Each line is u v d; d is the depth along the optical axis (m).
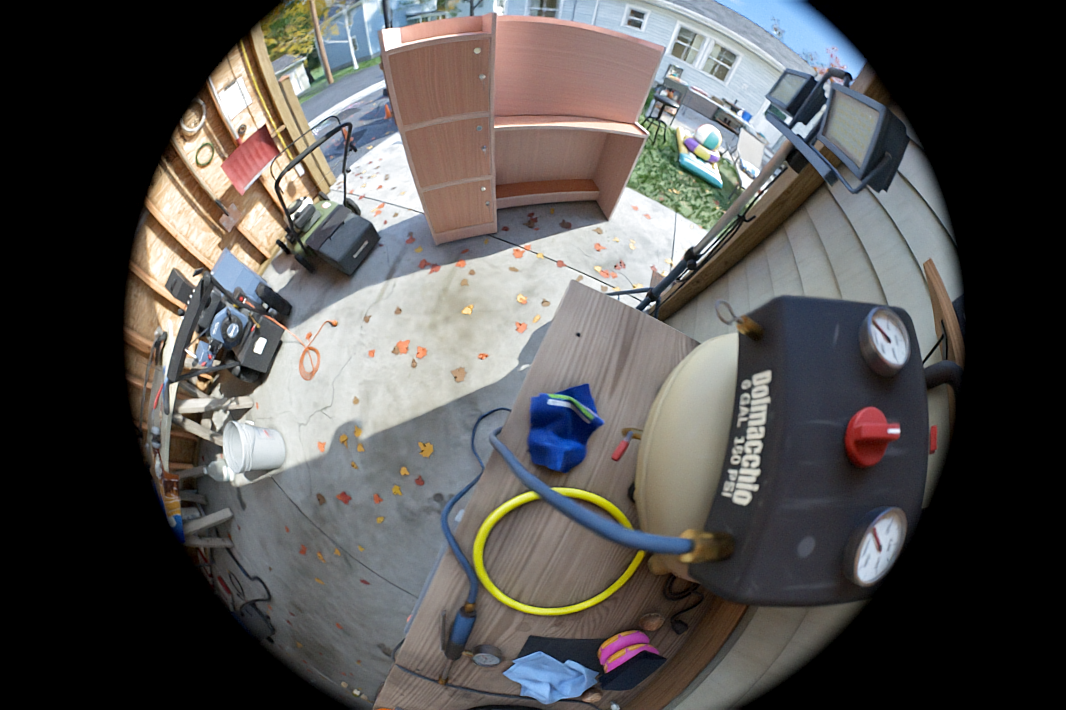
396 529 0.845
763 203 0.550
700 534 0.098
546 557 0.271
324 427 0.957
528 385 0.365
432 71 0.495
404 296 1.293
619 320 0.423
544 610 0.223
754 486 0.105
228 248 0.758
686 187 2.094
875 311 0.068
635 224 1.733
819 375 0.100
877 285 0.174
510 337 1.289
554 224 1.613
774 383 0.127
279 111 0.562
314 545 0.655
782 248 0.532
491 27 0.389
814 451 0.082
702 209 2.012
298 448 0.868
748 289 0.692
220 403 0.562
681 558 0.095
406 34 0.415
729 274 0.830
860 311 0.087
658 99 1.863
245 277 0.847
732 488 0.123
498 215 1.587
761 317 0.162
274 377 0.968
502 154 1.316
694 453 0.183
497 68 0.636
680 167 2.323
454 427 1.092
